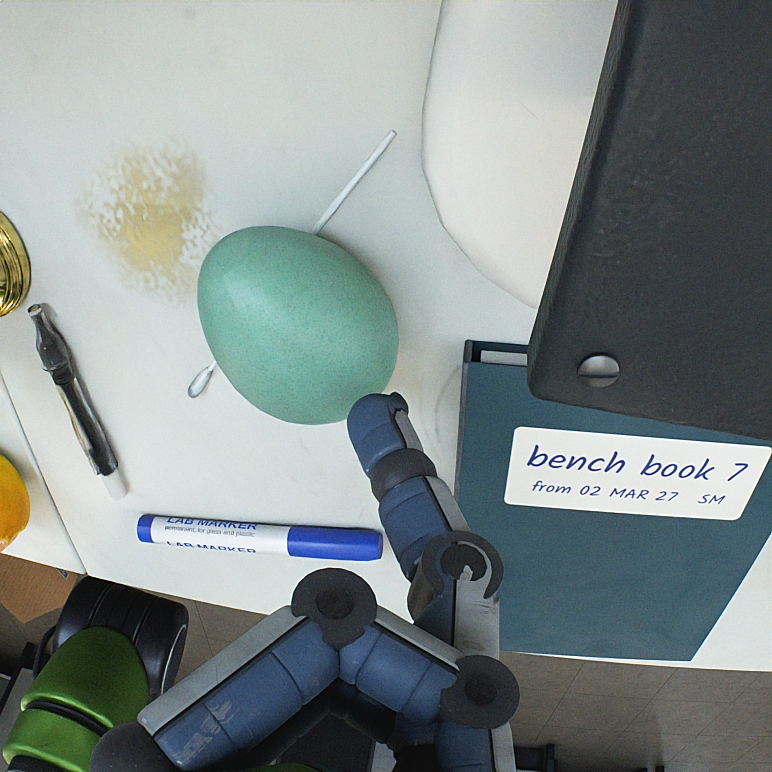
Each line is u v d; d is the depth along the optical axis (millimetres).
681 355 72
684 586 323
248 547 349
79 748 401
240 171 228
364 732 149
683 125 56
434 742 129
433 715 128
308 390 209
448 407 285
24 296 273
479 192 164
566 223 70
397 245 239
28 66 208
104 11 194
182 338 281
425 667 130
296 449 316
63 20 196
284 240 202
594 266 67
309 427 305
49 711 411
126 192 238
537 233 169
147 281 264
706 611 336
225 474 336
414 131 211
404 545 169
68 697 420
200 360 288
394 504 175
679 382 75
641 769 2812
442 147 158
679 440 260
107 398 313
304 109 210
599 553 313
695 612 337
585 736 2591
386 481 181
